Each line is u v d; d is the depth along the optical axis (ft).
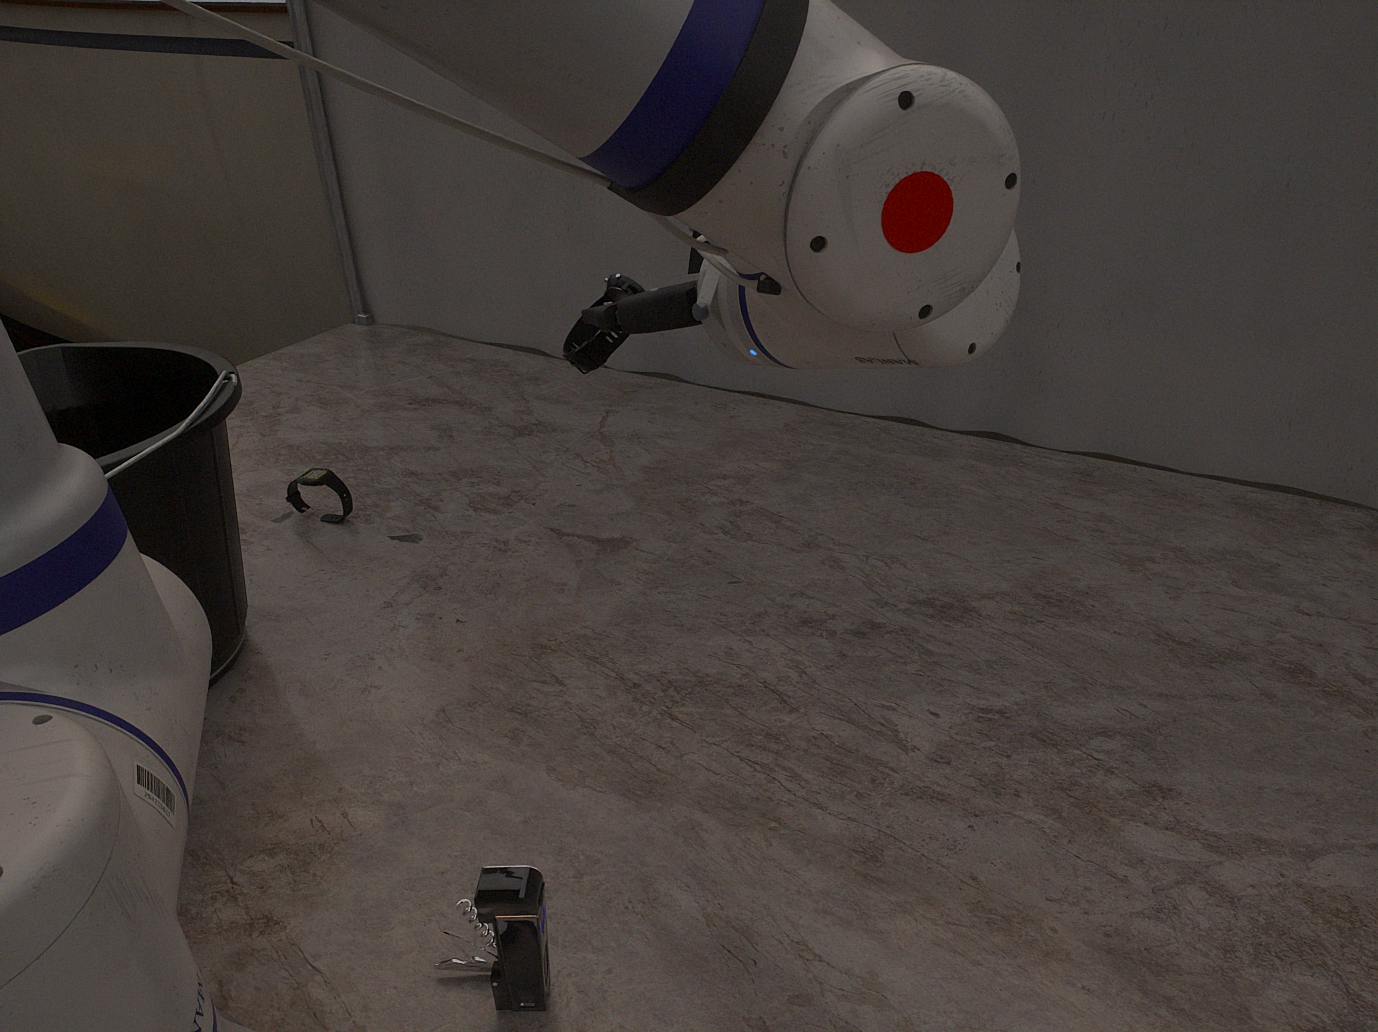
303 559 3.824
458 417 4.942
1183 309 3.985
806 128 1.220
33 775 1.402
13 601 1.611
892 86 1.216
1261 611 3.373
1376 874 2.424
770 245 1.329
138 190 7.848
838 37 1.237
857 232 1.275
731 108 1.183
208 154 7.178
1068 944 2.291
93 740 1.489
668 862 2.521
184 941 1.640
